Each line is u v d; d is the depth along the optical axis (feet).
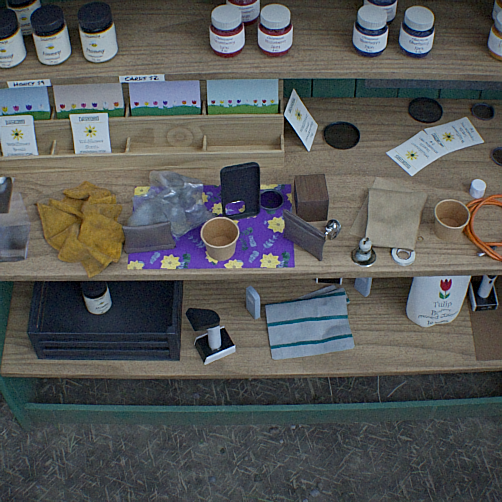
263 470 7.495
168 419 7.676
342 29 5.387
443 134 6.153
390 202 5.723
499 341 6.932
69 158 5.908
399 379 7.994
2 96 5.853
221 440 7.677
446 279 6.617
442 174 5.944
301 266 5.513
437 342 6.949
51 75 5.196
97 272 5.498
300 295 7.252
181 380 8.045
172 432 7.730
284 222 5.500
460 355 6.869
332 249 5.585
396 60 5.208
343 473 7.455
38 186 5.955
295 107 5.988
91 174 6.006
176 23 5.452
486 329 7.004
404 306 7.162
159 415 7.609
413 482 7.375
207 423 7.740
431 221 5.703
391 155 6.044
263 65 5.191
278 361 6.889
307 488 7.371
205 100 5.970
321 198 5.551
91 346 6.734
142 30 5.420
